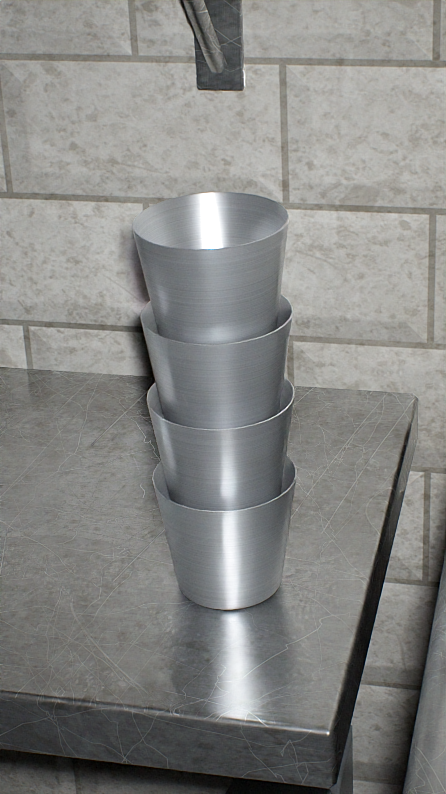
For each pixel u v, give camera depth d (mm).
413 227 766
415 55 726
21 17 761
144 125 773
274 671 596
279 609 633
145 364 838
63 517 705
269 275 568
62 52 765
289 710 574
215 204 603
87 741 591
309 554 669
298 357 815
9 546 685
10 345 852
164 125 771
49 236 815
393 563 862
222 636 618
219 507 607
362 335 800
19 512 711
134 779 982
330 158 759
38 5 756
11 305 840
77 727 589
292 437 764
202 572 623
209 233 607
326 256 784
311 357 813
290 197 774
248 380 580
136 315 825
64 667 604
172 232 602
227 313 566
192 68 754
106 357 841
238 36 732
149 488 725
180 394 586
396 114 741
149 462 748
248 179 774
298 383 822
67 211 805
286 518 624
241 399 584
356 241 777
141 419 788
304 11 728
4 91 782
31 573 665
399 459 743
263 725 570
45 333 843
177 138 773
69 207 804
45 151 792
